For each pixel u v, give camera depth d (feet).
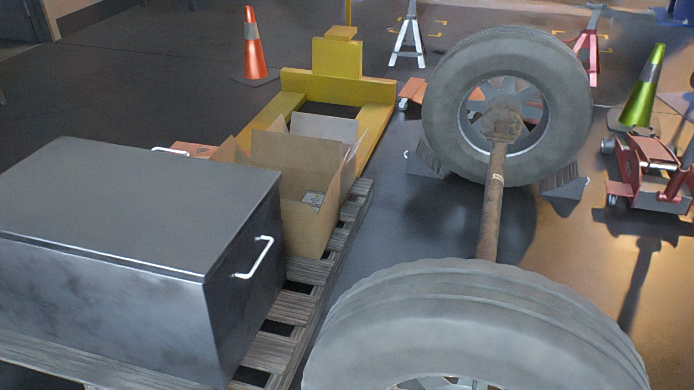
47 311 4.819
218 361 4.465
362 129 8.977
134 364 4.898
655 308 5.965
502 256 6.687
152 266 3.988
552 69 6.693
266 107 9.680
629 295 6.131
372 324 3.088
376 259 6.638
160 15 15.252
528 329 2.805
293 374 5.187
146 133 9.367
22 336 5.194
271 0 16.588
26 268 4.518
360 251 6.763
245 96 10.661
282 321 5.393
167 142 9.100
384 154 8.772
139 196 4.709
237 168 5.098
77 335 4.905
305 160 6.464
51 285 4.554
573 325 2.912
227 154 6.327
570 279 6.347
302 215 5.801
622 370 2.886
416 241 6.928
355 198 7.730
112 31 14.051
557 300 3.021
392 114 9.997
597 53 11.418
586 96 6.805
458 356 2.922
